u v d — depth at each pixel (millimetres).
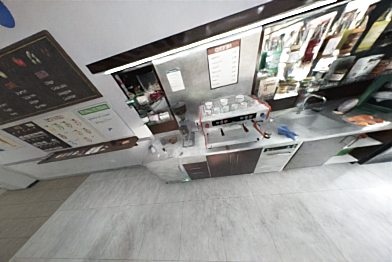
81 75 1081
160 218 1455
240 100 1076
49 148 1918
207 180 1751
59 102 1285
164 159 1257
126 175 2296
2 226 1971
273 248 1014
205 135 1283
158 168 1417
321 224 1066
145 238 1312
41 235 1655
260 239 1080
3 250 1605
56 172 2610
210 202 1470
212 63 1023
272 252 996
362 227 991
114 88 1204
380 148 1201
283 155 1277
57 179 2785
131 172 2335
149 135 1735
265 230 1124
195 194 1609
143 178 2113
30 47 924
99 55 992
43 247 1506
